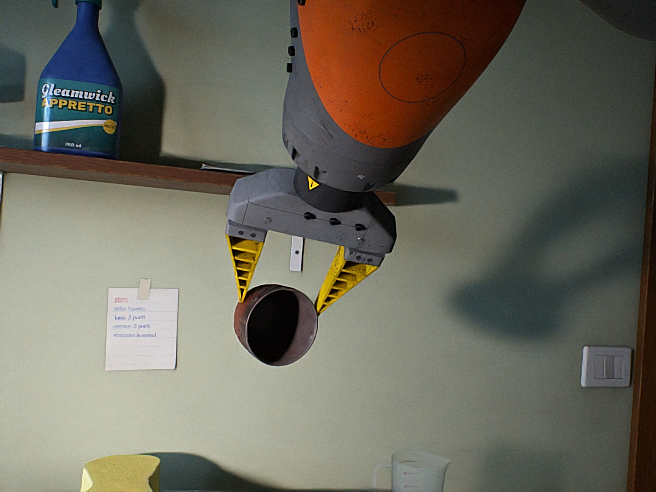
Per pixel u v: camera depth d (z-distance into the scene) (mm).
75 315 897
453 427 1120
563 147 1198
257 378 992
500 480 1157
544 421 1191
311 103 392
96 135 809
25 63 870
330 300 590
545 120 1182
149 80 928
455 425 1122
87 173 792
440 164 1104
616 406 1253
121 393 920
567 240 1204
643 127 1268
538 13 1174
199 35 953
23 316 873
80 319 899
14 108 866
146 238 930
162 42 934
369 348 1060
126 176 793
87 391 904
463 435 1128
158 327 936
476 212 1131
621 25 398
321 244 1027
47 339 884
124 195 918
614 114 1241
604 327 1239
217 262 968
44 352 883
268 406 999
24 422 875
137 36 922
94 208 904
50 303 885
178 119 944
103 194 908
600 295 1235
